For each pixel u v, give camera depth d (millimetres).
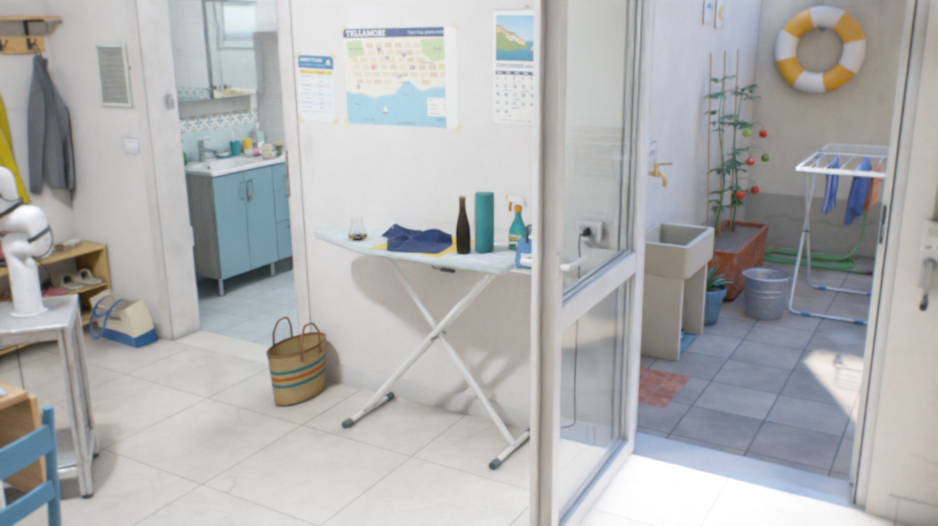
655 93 4696
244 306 5614
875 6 6138
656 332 4656
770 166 6767
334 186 4140
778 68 6451
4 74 4762
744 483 3420
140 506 3317
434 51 3680
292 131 4178
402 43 3752
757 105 6707
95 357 4796
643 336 4701
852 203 5013
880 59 6201
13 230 3170
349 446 3759
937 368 2969
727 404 4113
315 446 3764
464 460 3627
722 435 3812
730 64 5968
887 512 3163
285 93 4143
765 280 5142
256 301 5711
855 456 3348
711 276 5135
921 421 3037
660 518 3191
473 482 3455
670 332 4615
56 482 2187
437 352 4063
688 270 4487
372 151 3975
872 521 3154
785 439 3768
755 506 3260
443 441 3792
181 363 4695
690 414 4015
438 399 4115
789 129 6630
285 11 4024
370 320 4227
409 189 3920
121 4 4586
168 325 5010
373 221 4070
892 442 3104
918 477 3087
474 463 3602
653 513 3223
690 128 5344
